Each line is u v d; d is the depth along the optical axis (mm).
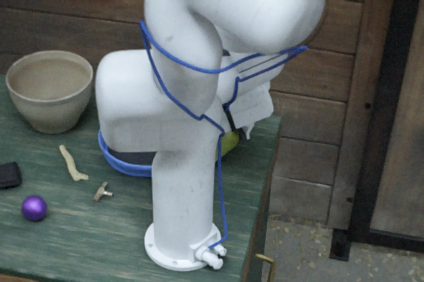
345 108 1913
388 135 1826
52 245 1373
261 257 1655
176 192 1233
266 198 1685
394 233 2039
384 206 1985
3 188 1468
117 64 1042
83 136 1573
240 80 1208
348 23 1754
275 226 2173
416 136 1818
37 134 1576
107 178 1491
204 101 1055
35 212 1386
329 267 2076
